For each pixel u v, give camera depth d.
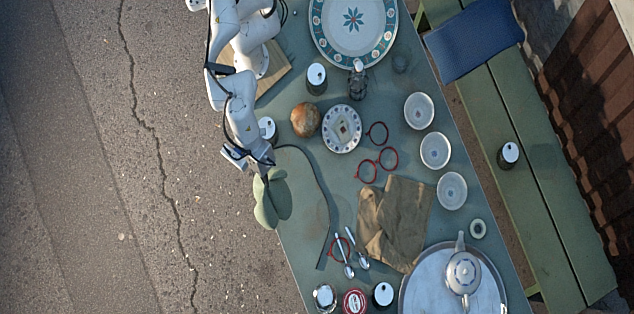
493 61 3.802
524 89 3.783
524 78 3.790
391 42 3.442
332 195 3.405
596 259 3.678
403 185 3.406
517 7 3.946
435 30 3.813
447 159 3.359
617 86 3.287
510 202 3.716
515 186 3.725
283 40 3.492
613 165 3.543
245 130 2.779
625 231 3.719
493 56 3.805
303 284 3.359
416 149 3.427
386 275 3.361
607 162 3.593
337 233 3.385
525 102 3.775
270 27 3.171
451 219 3.388
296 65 3.477
